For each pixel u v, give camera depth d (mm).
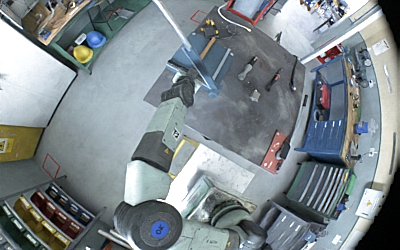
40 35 782
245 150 676
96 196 1379
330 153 799
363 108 643
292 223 721
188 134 1527
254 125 700
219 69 680
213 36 757
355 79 707
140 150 245
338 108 1208
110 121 1552
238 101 724
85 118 1557
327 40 1365
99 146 1499
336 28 987
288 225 747
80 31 1600
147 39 1745
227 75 751
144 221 143
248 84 742
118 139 1516
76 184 1400
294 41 1813
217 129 698
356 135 640
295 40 1820
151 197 181
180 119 315
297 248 440
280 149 659
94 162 1462
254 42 800
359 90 755
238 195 446
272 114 710
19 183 858
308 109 1572
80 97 1605
